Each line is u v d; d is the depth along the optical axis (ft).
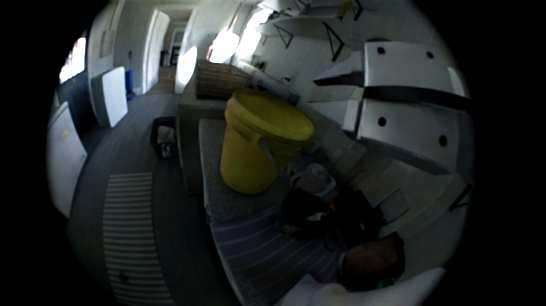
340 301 0.230
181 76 6.731
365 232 0.865
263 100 0.931
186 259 2.083
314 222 0.751
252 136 0.589
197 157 2.440
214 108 1.829
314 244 0.835
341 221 0.616
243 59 5.278
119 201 1.917
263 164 0.700
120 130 3.313
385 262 0.336
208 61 2.181
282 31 2.327
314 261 0.716
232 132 0.662
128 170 2.700
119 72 2.224
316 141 1.755
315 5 1.372
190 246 2.388
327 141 2.080
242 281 0.497
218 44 5.144
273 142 0.554
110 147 2.587
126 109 3.957
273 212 0.944
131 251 1.316
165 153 3.664
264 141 0.524
